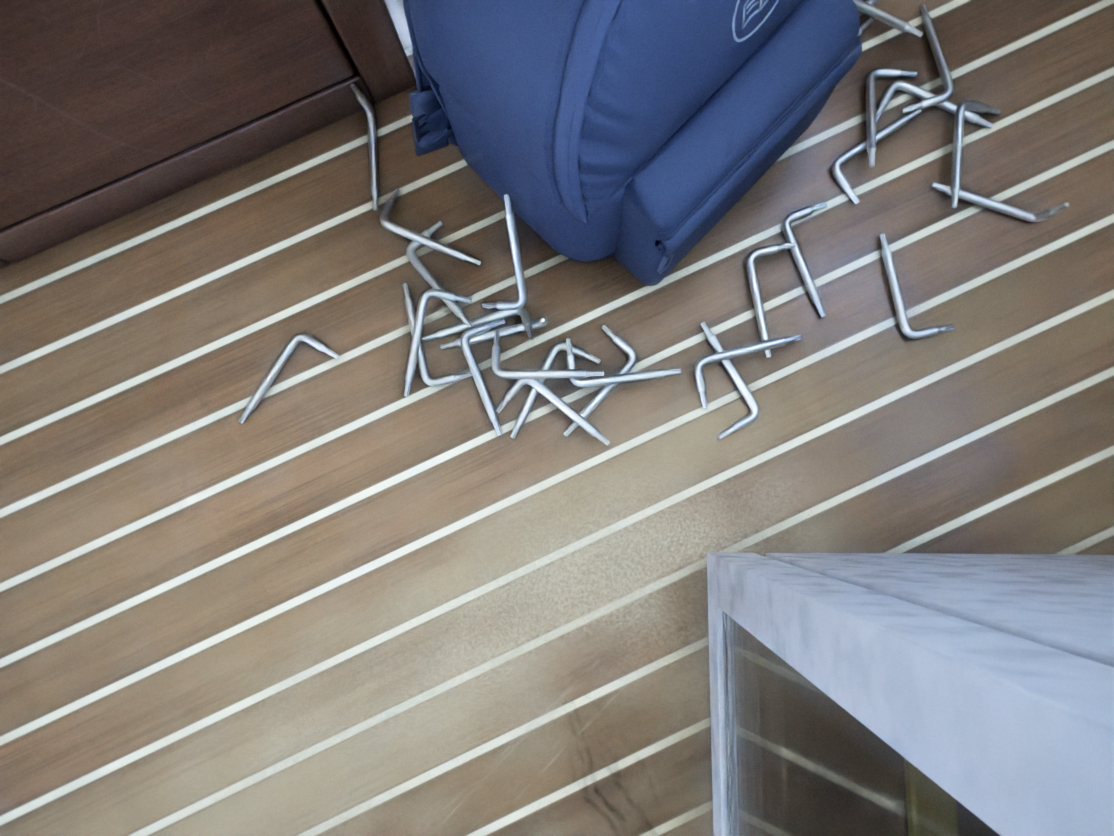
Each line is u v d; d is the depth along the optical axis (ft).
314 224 2.195
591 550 2.077
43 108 1.722
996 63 2.203
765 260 2.155
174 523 2.109
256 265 2.185
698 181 1.690
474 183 2.198
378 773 2.024
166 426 2.139
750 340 2.131
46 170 1.906
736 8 1.391
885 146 2.183
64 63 1.635
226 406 2.142
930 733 0.716
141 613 2.085
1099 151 2.168
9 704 2.066
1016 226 2.150
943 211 2.159
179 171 2.122
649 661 2.042
